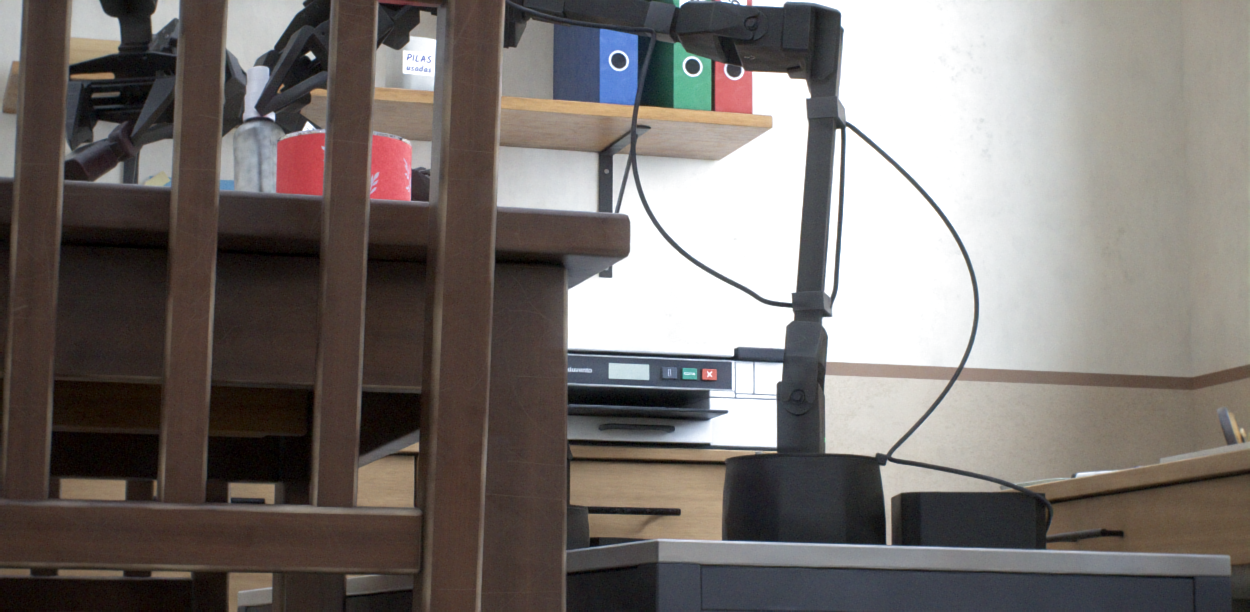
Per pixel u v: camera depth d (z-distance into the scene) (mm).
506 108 3645
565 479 1516
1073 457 4104
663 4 2048
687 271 3956
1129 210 4201
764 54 2035
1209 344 4142
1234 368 4062
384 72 3859
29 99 1335
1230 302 4084
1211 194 4159
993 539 1953
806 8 2004
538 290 1526
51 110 1338
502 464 1503
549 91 3932
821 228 2004
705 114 3734
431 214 1410
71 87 2110
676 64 3739
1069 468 4099
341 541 1376
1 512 1321
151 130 2081
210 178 1363
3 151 3672
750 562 1703
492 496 1499
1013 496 1959
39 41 1338
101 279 1469
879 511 1962
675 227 3961
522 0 2069
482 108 1401
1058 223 4159
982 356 4083
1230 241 4093
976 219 4116
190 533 1351
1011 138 4157
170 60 2142
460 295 1394
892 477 4006
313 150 1815
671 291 3943
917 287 4067
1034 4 4206
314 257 1509
